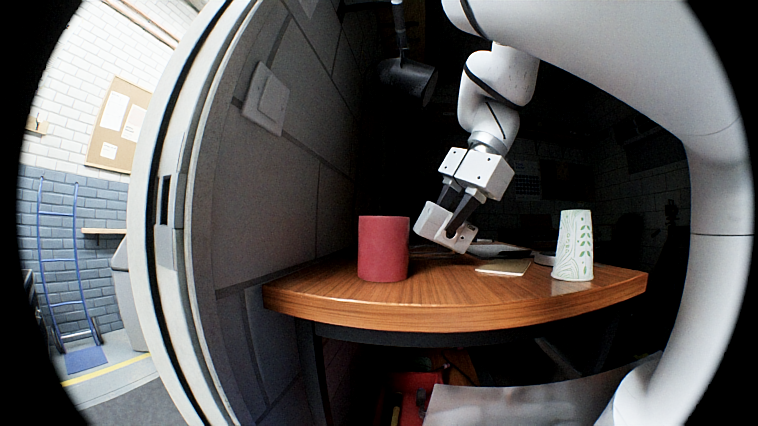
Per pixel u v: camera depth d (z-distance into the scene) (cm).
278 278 27.4
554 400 10.2
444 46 198.2
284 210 31.7
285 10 22.1
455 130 270.5
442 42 191.7
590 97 211.4
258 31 17.2
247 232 23.1
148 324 11.9
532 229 223.7
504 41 6.8
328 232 50.2
